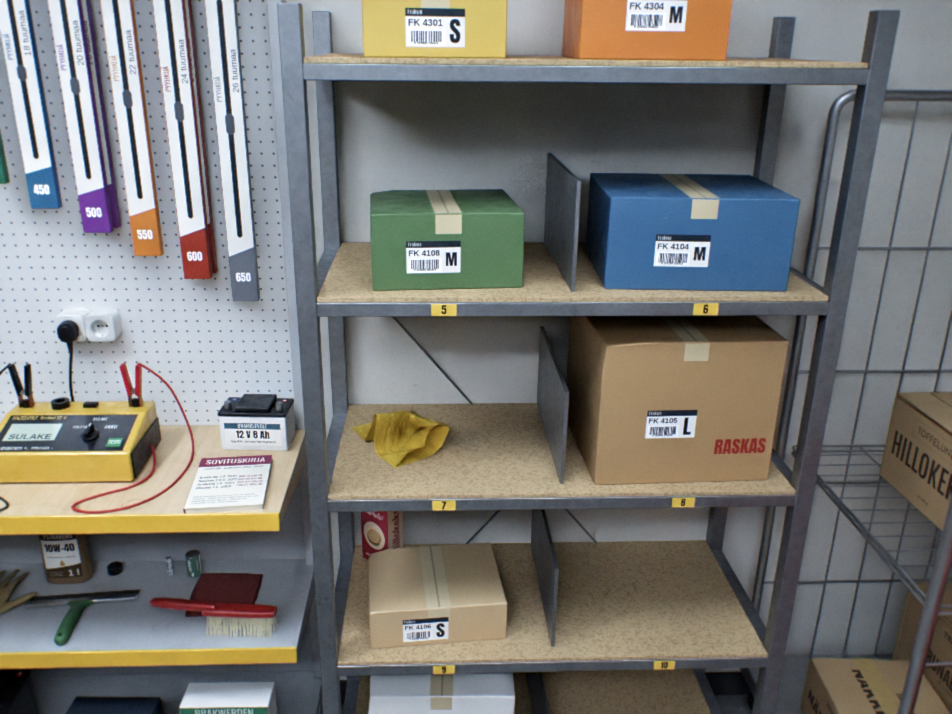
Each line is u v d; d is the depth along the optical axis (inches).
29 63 63.66
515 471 67.55
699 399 63.47
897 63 70.85
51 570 79.17
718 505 65.20
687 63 53.48
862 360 80.52
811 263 74.24
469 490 64.62
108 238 72.10
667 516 85.86
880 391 81.78
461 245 59.16
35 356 75.62
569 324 77.98
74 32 63.02
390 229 58.23
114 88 64.55
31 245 72.04
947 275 77.79
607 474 65.27
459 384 79.69
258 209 71.74
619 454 64.70
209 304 74.56
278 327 75.58
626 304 59.01
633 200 58.38
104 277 73.30
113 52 63.63
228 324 75.29
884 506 86.51
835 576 89.39
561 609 75.94
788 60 58.67
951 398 71.02
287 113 53.41
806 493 65.05
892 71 71.06
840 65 53.91
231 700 74.65
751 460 65.81
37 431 69.13
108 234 71.97
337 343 76.17
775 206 58.40
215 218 71.86
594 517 85.55
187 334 75.47
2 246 71.97
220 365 76.65
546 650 70.80
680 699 87.09
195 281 73.76
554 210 67.87
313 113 70.35
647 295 59.36
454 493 64.17
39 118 65.10
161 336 75.43
